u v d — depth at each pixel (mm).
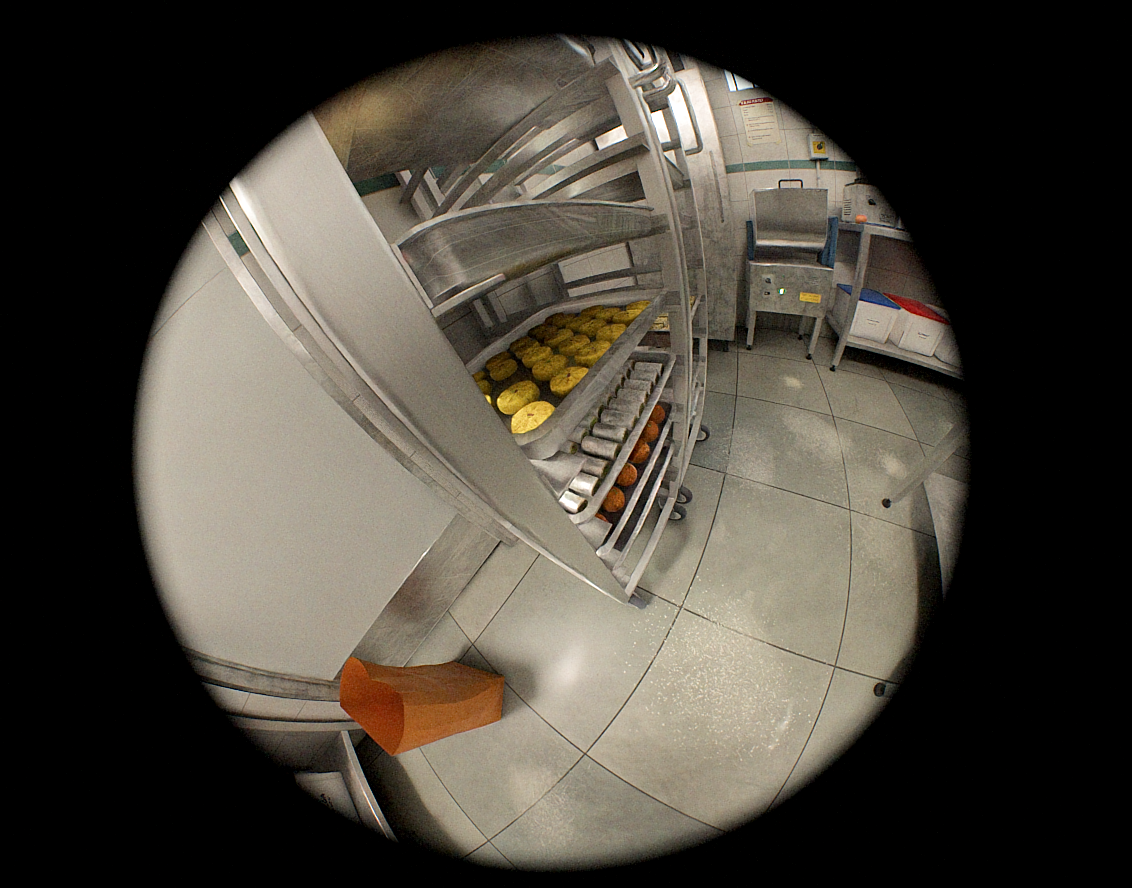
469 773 302
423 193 304
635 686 427
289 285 188
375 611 538
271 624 264
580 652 550
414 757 339
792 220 455
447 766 320
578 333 280
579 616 633
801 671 244
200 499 153
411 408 53
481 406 70
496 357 293
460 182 206
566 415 123
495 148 150
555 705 449
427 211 310
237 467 227
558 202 76
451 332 509
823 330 898
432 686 355
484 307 554
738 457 763
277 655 255
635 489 301
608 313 259
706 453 843
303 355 273
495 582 820
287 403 303
